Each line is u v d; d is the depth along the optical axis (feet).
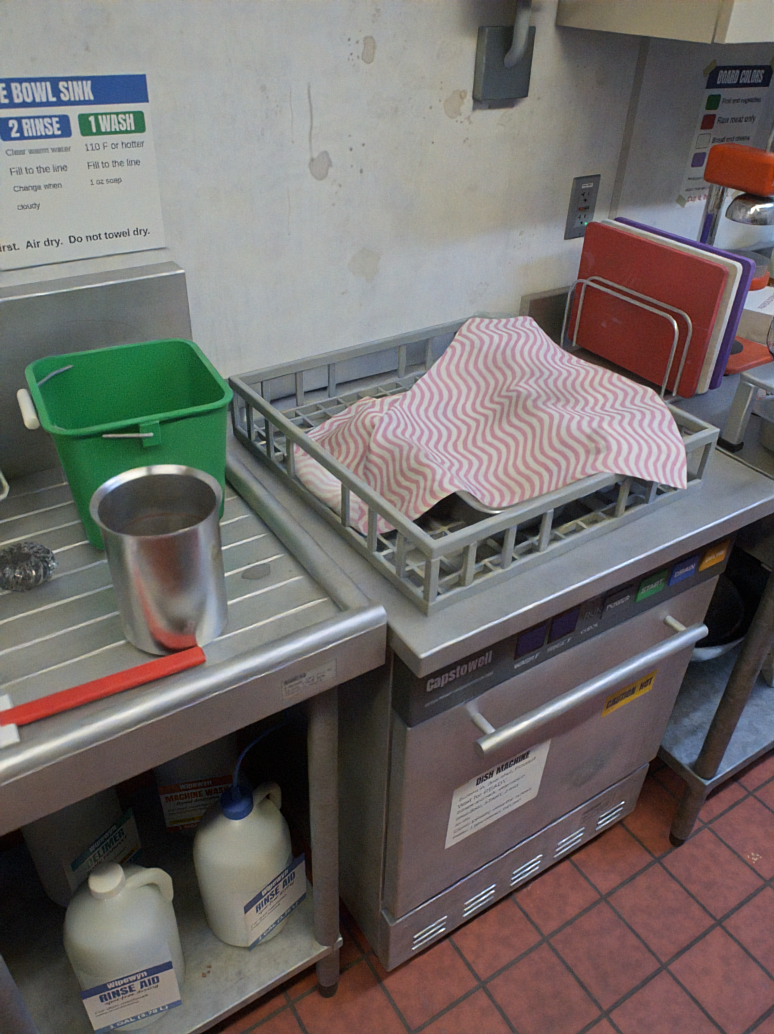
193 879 4.661
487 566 3.193
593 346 5.059
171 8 3.261
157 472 2.813
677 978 4.883
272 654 2.738
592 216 5.095
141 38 3.257
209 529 2.632
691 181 5.449
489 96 4.180
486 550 3.358
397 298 4.610
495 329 4.006
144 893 3.744
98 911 3.617
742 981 4.879
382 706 3.458
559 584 3.190
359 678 3.587
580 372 3.898
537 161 4.662
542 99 4.464
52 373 3.334
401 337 4.365
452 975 4.862
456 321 4.556
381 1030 4.604
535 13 4.171
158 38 3.290
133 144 3.427
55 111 3.209
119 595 2.718
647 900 5.282
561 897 5.283
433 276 4.671
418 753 3.452
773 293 5.570
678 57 4.845
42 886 4.602
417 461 3.432
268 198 3.889
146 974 3.731
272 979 4.222
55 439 2.920
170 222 3.692
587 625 3.673
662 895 5.313
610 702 4.271
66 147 3.295
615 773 4.835
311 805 3.687
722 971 4.924
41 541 3.342
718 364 4.588
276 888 4.145
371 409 3.783
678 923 5.162
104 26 3.167
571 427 3.449
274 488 3.698
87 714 2.603
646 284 4.575
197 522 2.917
